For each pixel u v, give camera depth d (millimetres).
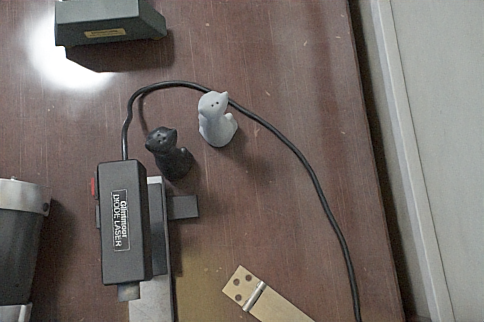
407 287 646
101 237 460
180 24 666
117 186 470
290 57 650
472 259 459
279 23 661
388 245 593
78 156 630
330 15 661
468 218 457
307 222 600
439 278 521
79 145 633
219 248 597
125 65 656
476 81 417
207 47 657
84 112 643
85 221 610
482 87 409
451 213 490
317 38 654
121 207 464
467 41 426
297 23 660
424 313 597
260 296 578
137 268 451
